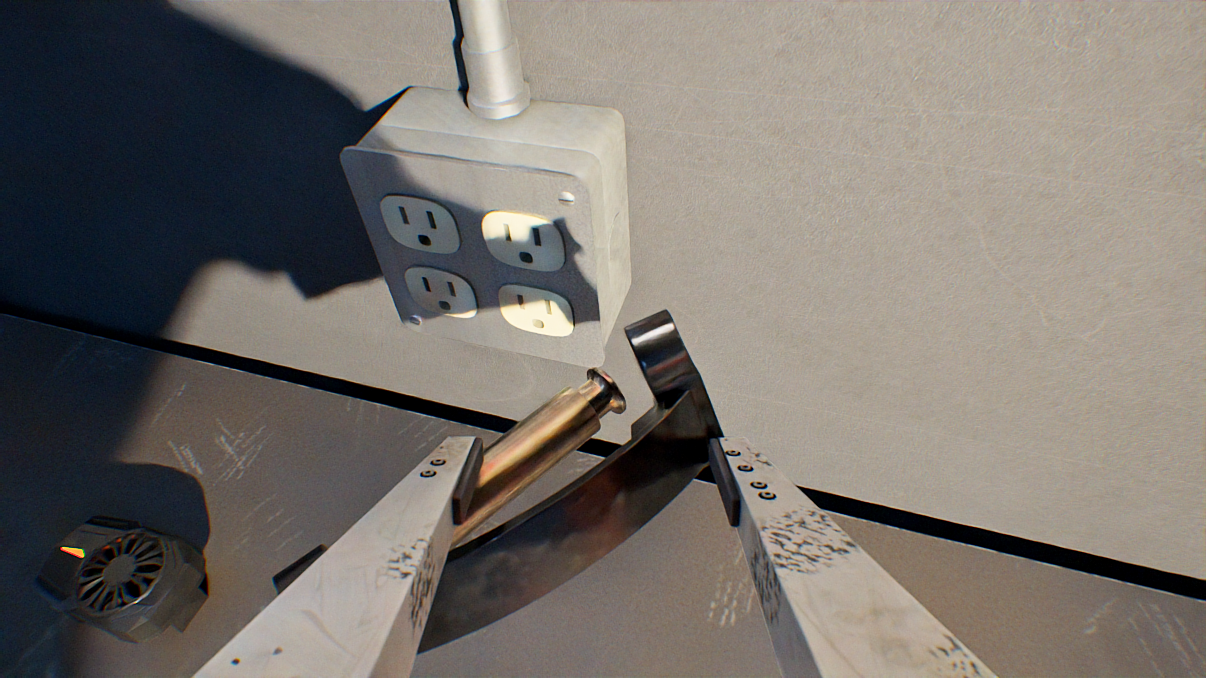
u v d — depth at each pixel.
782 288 0.341
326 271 0.445
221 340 0.551
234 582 0.420
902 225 0.297
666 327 0.188
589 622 0.390
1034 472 0.378
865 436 0.399
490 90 0.286
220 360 0.576
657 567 0.408
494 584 0.168
